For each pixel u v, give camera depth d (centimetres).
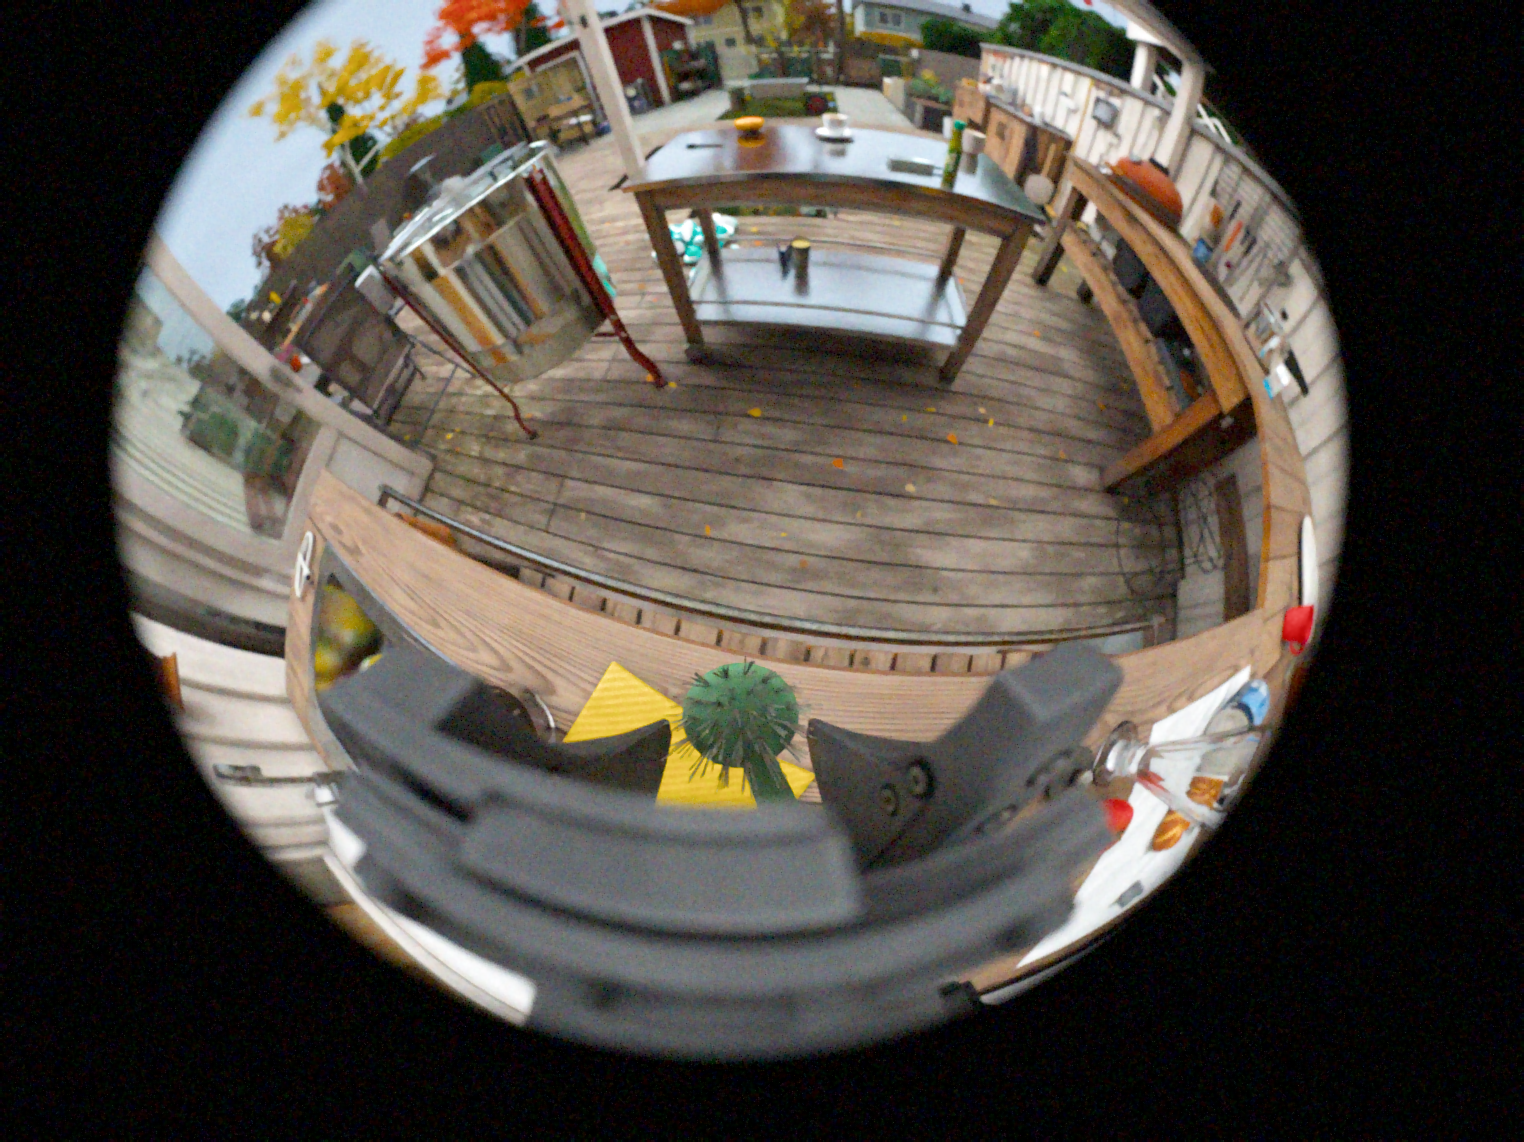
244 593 39.6
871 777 5.1
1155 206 44.1
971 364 131.6
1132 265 67.5
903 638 27.5
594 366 160.8
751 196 79.8
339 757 16.8
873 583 103.4
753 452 129.2
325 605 30.6
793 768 18.5
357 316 96.9
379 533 33.2
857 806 5.3
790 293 130.7
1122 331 82.1
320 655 26.5
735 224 190.9
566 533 126.2
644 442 138.0
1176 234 43.8
